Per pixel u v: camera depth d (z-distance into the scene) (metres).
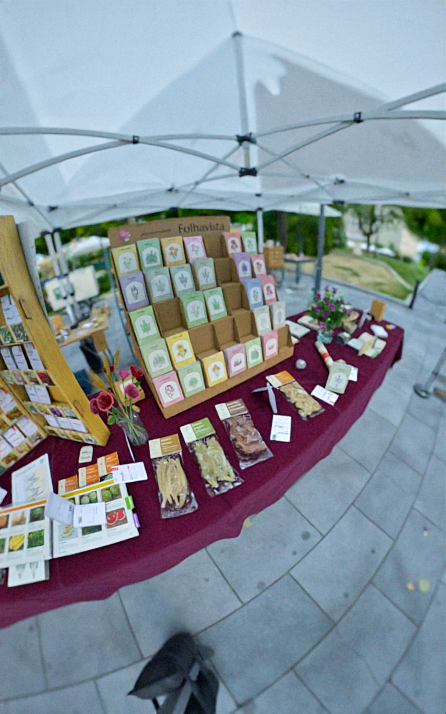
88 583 0.272
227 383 0.879
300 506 0.959
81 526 0.355
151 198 1.858
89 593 0.323
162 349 0.723
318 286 3.443
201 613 0.481
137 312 0.697
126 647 0.294
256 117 0.988
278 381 0.910
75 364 2.511
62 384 0.471
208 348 0.878
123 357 2.574
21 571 0.202
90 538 0.337
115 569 0.299
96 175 1.189
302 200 2.024
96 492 0.463
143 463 0.596
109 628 0.355
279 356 1.016
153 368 0.728
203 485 0.532
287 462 0.578
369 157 0.934
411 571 0.429
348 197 1.526
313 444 0.641
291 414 0.746
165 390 0.742
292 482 0.829
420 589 0.332
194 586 0.604
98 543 0.330
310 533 0.800
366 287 4.821
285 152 0.692
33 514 0.349
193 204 2.133
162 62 0.373
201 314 0.819
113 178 1.335
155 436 0.697
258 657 0.287
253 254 0.985
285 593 0.539
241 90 0.581
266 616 0.452
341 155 1.079
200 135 0.686
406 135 0.550
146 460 0.607
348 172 1.275
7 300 0.351
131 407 0.585
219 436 0.691
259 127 1.097
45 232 1.285
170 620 0.441
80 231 15.098
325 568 0.608
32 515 0.345
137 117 0.772
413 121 0.432
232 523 0.529
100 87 0.361
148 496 0.494
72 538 0.324
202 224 0.821
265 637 0.364
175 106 0.776
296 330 1.302
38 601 0.186
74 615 0.362
